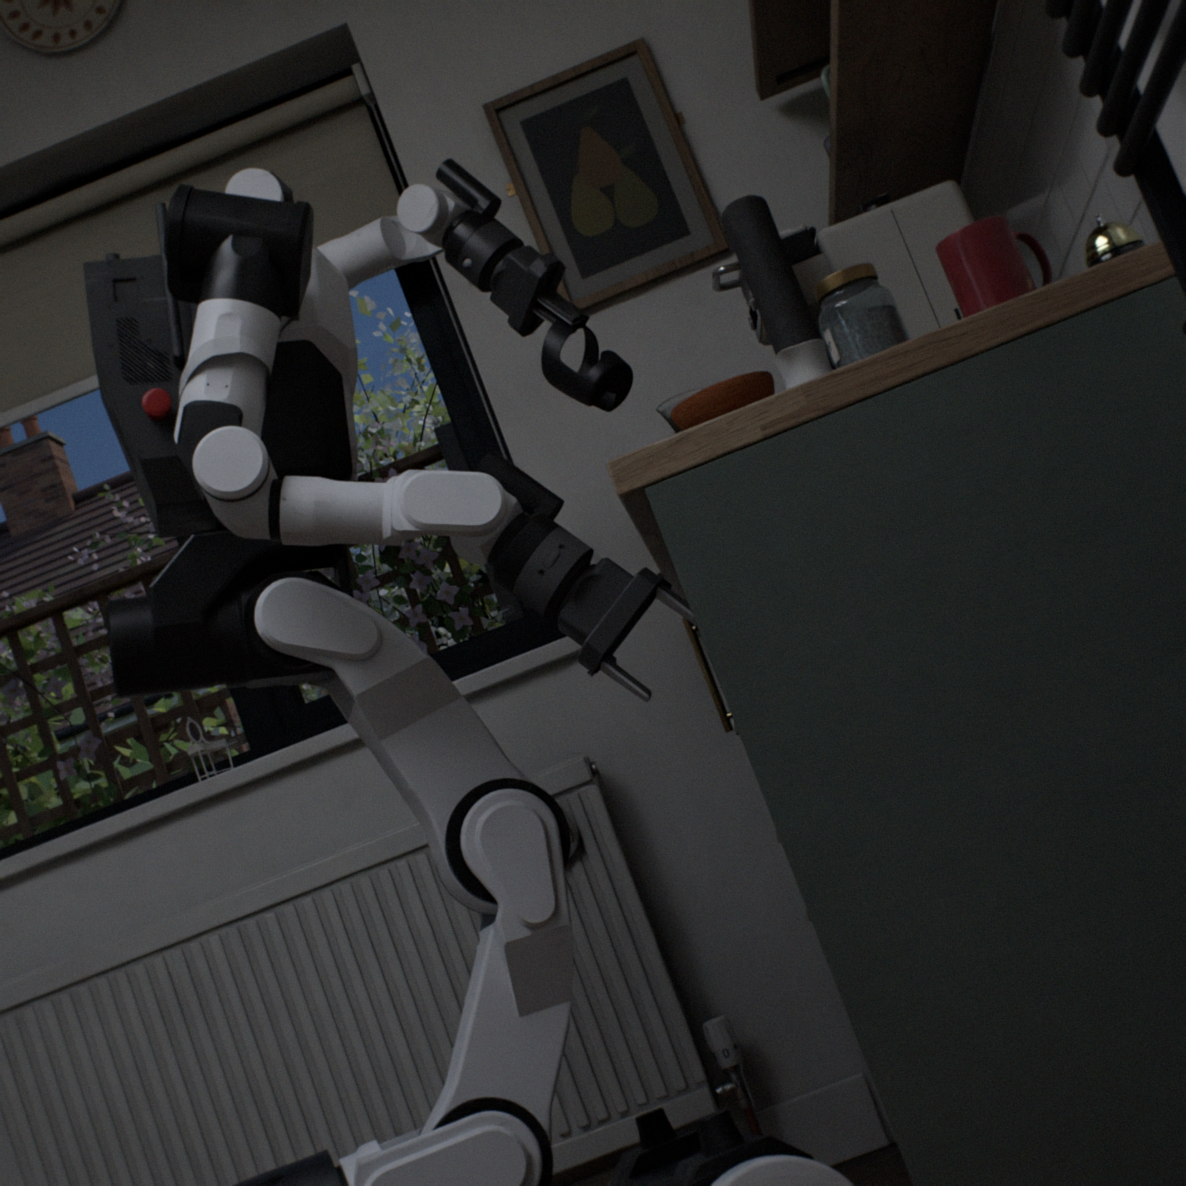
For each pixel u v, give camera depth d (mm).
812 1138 3507
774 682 2198
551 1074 2417
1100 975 2131
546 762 3638
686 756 3614
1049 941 2140
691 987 3570
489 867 2411
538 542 2250
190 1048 3541
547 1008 2432
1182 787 2143
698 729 3617
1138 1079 2116
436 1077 3494
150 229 3911
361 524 2275
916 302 2737
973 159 3194
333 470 2490
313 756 3666
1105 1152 2111
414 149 3786
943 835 2163
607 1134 3454
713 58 3747
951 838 2161
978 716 2172
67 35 3863
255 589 2475
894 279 2742
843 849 2172
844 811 2176
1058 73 2499
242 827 3681
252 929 3553
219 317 2319
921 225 2750
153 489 2453
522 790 2466
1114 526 2180
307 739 3663
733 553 2218
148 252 3905
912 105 2909
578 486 3686
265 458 2257
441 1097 2460
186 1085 3540
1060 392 2201
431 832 2490
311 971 3535
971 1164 2124
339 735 3656
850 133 2926
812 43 3507
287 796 3679
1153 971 2126
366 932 3533
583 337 3715
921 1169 2128
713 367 3685
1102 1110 2116
